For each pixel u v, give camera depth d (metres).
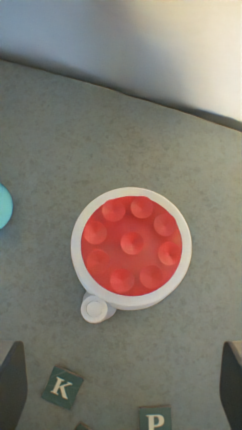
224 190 0.277
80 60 0.291
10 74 0.299
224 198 0.276
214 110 0.295
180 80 0.275
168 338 0.250
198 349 0.248
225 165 0.282
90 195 0.274
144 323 0.252
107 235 0.225
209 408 0.238
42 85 0.296
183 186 0.277
